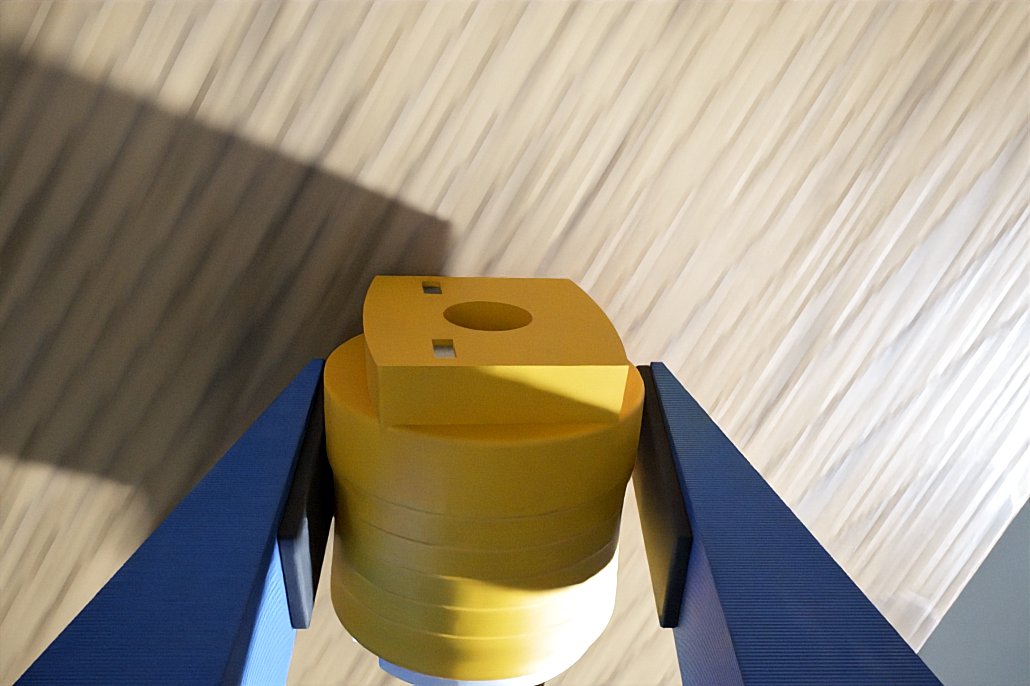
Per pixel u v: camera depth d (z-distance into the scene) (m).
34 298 0.117
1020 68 0.142
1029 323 0.158
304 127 0.118
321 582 0.140
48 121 0.111
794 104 0.134
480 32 0.120
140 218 0.117
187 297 0.121
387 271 0.127
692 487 0.099
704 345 0.143
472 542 0.098
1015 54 0.141
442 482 0.096
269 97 0.116
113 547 0.130
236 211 0.119
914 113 0.140
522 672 0.106
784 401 0.151
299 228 0.122
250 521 0.092
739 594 0.085
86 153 0.113
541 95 0.125
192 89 0.114
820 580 0.087
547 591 0.103
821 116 0.136
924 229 0.147
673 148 0.132
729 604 0.084
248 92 0.115
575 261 0.134
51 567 0.128
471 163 0.125
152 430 0.126
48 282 0.116
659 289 0.138
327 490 0.113
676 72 0.128
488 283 0.123
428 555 0.100
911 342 0.153
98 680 0.075
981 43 0.139
